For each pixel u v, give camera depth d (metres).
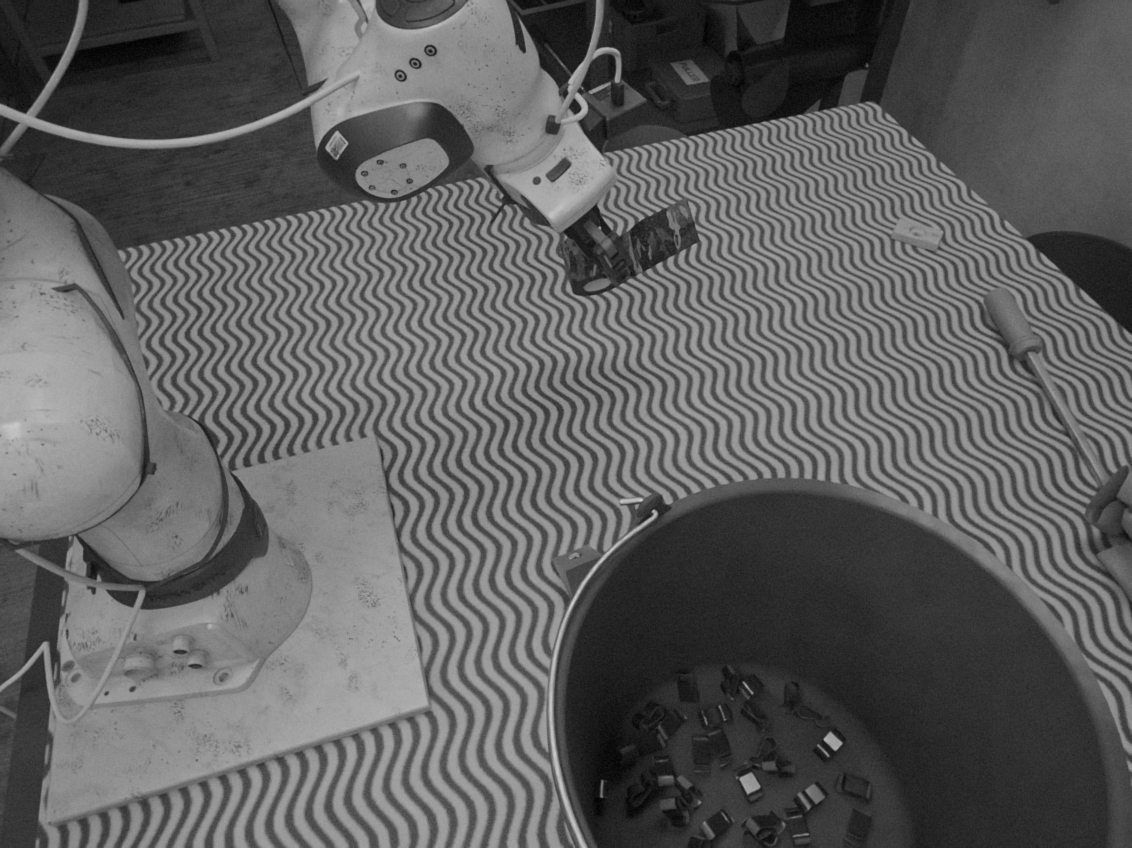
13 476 0.379
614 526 0.786
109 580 0.601
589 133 0.649
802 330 0.956
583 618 0.442
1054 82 1.662
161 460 0.485
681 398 0.892
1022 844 0.441
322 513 0.789
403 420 0.881
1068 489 0.801
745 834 0.598
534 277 1.031
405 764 0.646
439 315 0.989
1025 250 1.042
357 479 0.814
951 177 1.152
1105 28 1.523
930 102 2.016
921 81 2.024
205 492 0.566
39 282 0.437
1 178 0.404
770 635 0.632
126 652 0.642
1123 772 0.380
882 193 1.130
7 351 0.396
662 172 1.177
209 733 0.653
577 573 0.716
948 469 0.820
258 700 0.669
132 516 0.511
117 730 0.656
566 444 0.854
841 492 0.488
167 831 0.618
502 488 0.819
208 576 0.601
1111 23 1.509
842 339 0.945
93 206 2.700
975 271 1.018
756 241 1.067
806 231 1.079
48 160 2.893
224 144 2.930
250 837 0.614
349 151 0.539
